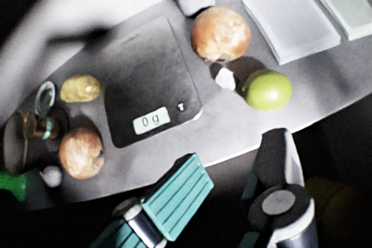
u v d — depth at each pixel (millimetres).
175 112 280
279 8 271
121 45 333
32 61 344
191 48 311
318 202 691
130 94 307
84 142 286
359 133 595
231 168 1185
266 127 259
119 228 60
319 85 244
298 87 254
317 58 250
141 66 311
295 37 256
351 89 226
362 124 559
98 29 365
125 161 310
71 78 312
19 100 442
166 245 1204
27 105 439
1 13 182
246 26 247
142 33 324
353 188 565
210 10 249
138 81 307
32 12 231
